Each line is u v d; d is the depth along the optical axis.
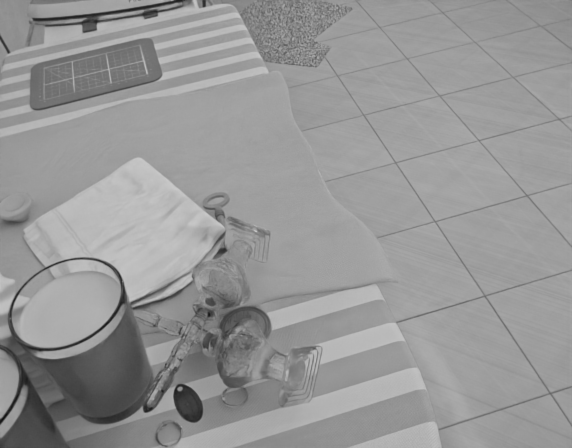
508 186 1.919
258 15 2.961
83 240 0.606
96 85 0.836
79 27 1.007
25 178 0.704
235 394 0.475
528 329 1.539
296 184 0.645
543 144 2.047
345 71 2.515
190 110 0.770
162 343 0.517
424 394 0.459
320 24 2.817
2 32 1.618
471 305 1.611
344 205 1.939
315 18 2.870
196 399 0.474
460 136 2.126
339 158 2.112
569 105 2.184
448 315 1.596
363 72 2.494
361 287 0.537
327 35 2.752
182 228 0.601
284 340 0.506
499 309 1.591
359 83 2.439
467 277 1.678
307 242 0.583
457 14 2.760
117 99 0.809
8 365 0.395
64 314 0.420
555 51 2.449
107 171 0.698
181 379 0.490
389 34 2.696
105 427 0.467
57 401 0.480
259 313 0.522
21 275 0.593
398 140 2.148
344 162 2.094
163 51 0.892
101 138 0.747
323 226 0.595
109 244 0.598
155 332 0.525
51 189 0.684
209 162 0.689
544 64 2.391
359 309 0.520
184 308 0.541
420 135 2.154
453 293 1.645
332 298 0.532
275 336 0.510
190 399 0.475
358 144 2.156
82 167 0.708
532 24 2.622
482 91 2.306
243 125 0.734
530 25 2.618
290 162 0.673
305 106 2.364
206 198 0.624
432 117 2.223
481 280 1.666
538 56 2.437
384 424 0.444
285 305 0.532
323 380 0.475
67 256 0.592
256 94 0.779
